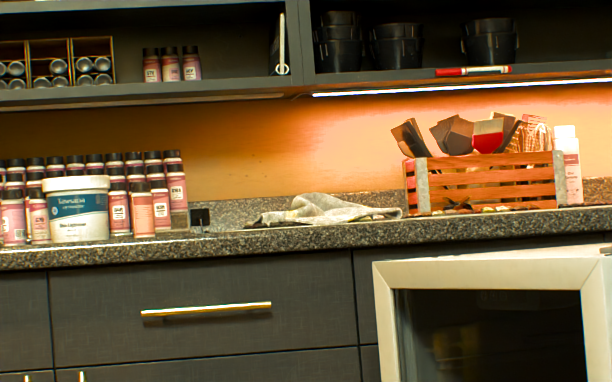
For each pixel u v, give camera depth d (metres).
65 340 2.183
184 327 2.208
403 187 2.869
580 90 2.925
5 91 2.525
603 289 1.586
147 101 2.664
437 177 2.716
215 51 2.818
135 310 2.198
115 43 2.792
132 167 2.624
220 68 2.818
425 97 2.881
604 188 2.899
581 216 2.267
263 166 2.833
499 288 1.751
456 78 2.650
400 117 2.873
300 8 2.600
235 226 2.797
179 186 2.632
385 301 1.981
